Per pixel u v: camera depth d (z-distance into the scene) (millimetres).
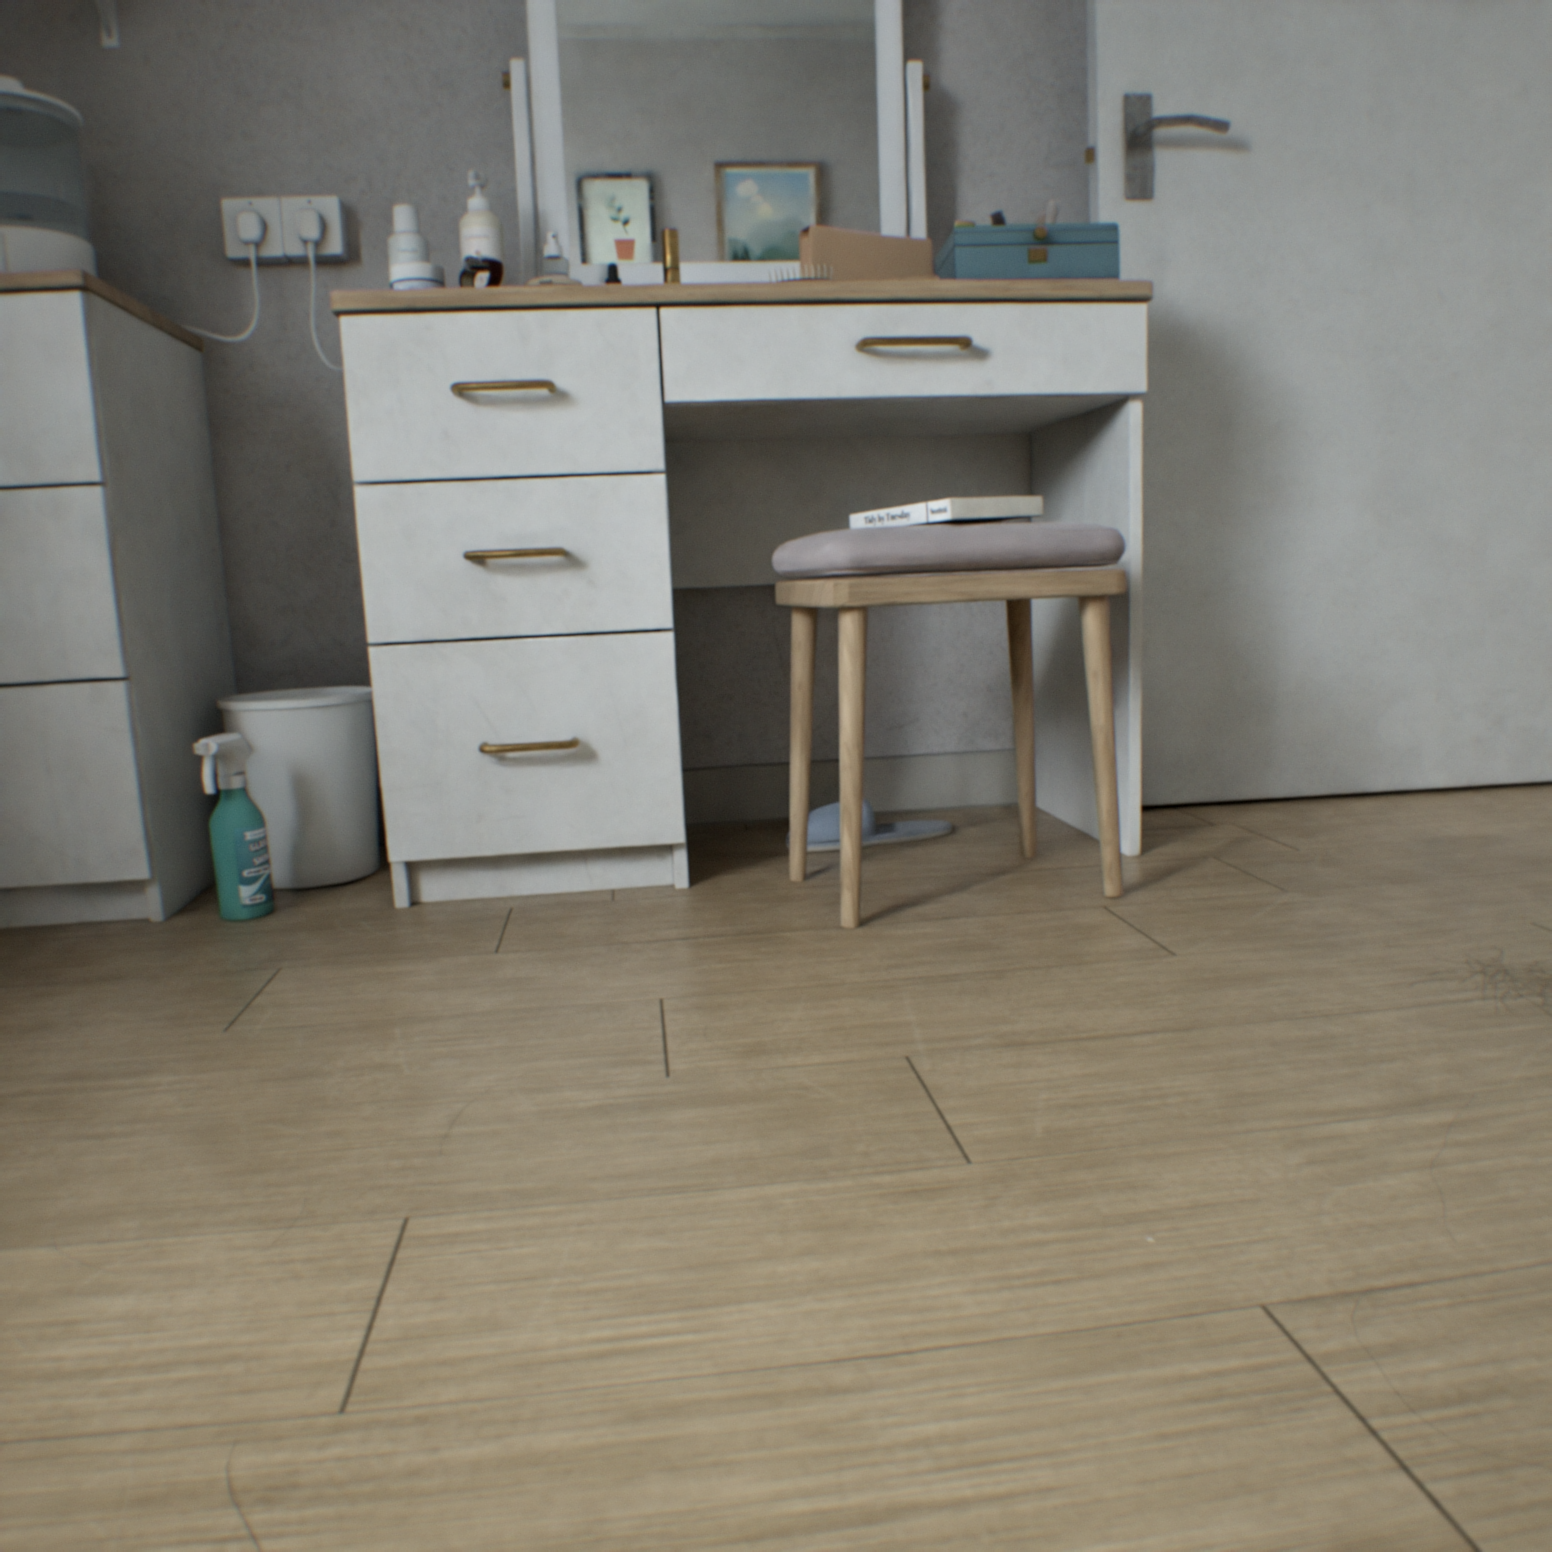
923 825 1830
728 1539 492
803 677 1524
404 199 1778
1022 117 1870
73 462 1386
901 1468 528
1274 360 1838
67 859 1457
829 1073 965
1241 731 1931
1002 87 1859
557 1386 594
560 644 1479
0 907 1495
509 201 1797
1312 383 1849
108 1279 699
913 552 1297
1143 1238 705
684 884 1568
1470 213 1827
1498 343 1865
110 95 1703
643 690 1501
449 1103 935
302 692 1780
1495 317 1858
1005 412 1653
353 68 1739
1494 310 1856
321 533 1841
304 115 1741
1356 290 1831
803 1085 944
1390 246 1825
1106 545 1356
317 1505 516
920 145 1773
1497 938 1219
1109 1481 514
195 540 1696
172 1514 512
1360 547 1899
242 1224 760
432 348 1405
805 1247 713
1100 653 1391
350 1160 844
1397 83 1785
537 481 1445
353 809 1663
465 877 1551
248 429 1803
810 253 1564
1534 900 1345
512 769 1497
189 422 1694
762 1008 1118
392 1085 973
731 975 1215
